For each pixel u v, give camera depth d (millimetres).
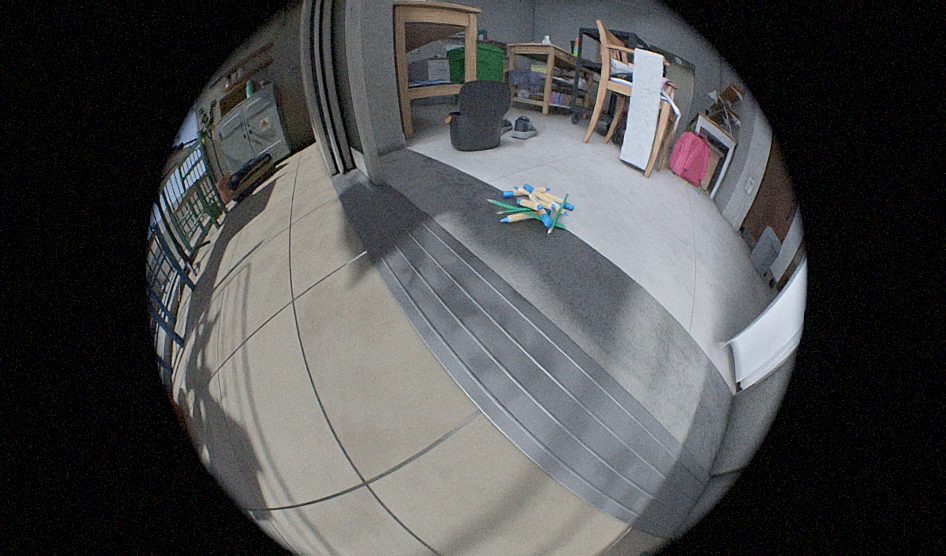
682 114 2211
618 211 466
